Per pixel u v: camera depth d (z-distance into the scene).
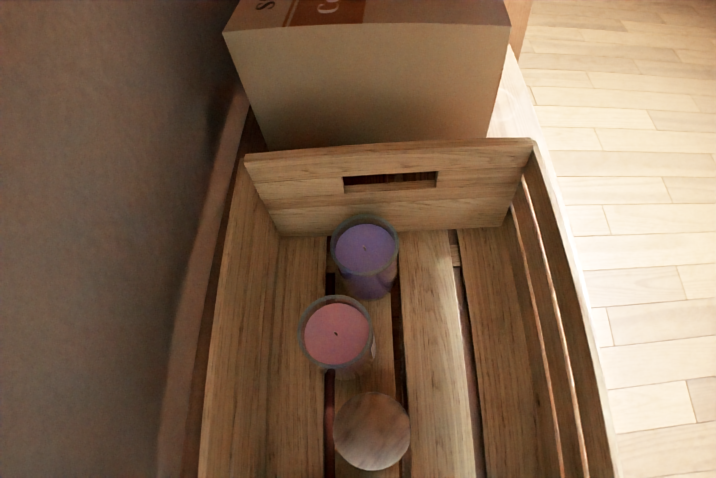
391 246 0.422
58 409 0.277
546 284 0.358
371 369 0.426
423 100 0.455
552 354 0.345
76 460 0.287
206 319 0.481
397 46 0.393
